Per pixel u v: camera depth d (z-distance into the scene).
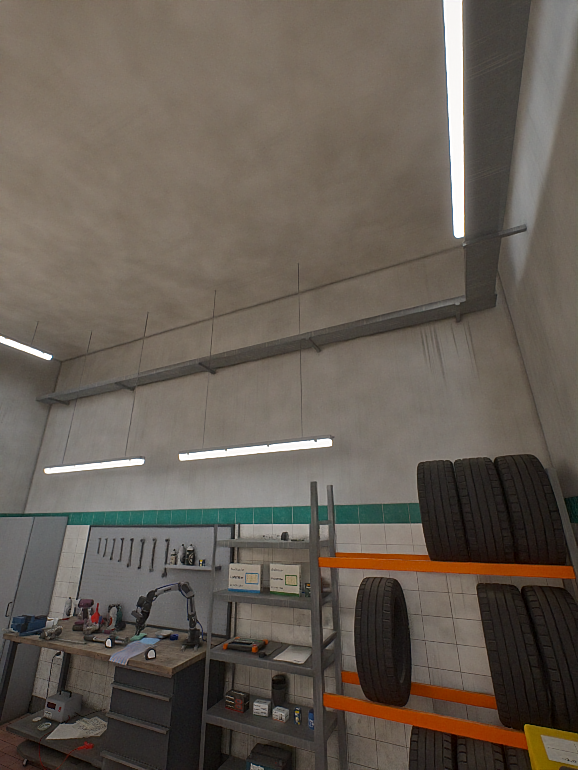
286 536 2.820
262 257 3.371
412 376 3.058
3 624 3.607
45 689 3.617
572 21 1.177
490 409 2.713
